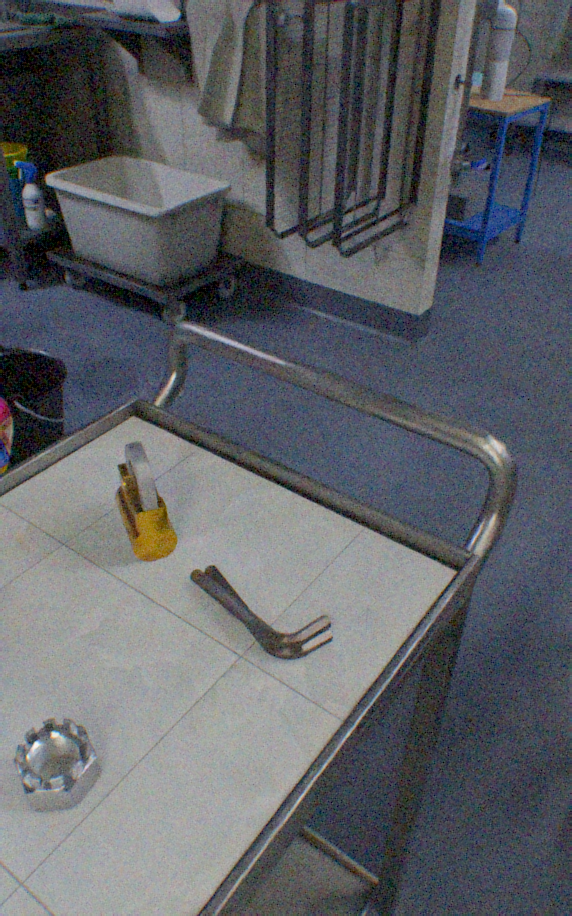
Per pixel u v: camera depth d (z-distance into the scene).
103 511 0.700
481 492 1.993
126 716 0.526
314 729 0.521
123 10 2.474
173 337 0.818
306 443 2.156
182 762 0.499
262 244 2.833
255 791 0.484
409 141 2.290
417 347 2.629
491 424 2.255
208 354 2.562
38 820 0.466
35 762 0.482
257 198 2.743
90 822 0.465
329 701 0.539
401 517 1.905
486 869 1.215
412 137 2.278
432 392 2.395
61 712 0.528
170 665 0.562
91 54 2.793
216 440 0.771
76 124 3.123
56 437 1.980
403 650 0.556
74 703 0.534
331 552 0.663
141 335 2.661
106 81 2.909
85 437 0.782
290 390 2.386
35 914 0.423
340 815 1.282
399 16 2.090
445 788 1.325
